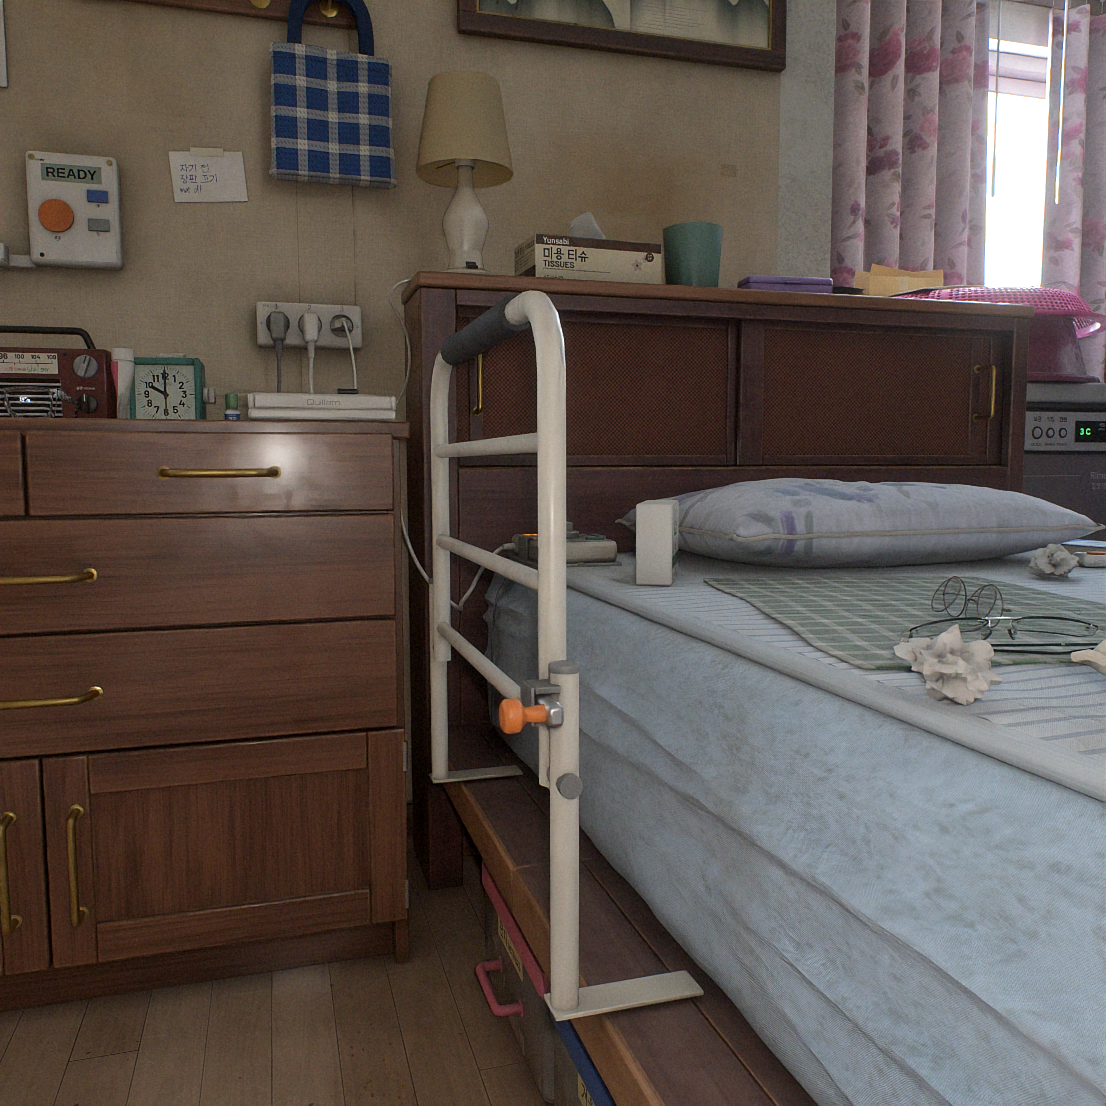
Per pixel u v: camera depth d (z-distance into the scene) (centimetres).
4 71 143.7
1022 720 50.7
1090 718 51.3
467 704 149.2
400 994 120.4
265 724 118.1
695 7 173.5
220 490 114.2
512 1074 104.5
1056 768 43.4
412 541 156.5
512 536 148.9
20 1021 114.8
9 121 144.9
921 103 300.8
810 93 183.2
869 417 169.0
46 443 108.3
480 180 157.6
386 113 155.7
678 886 76.7
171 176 152.1
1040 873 40.9
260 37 154.1
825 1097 57.1
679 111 175.9
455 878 151.0
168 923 116.8
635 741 84.5
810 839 56.3
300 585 117.9
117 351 139.0
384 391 164.7
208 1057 107.7
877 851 50.9
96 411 141.9
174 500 112.8
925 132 300.5
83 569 110.6
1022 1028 39.2
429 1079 103.7
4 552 108.0
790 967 59.4
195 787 116.9
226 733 116.9
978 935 43.5
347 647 120.2
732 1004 71.2
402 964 127.7
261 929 120.2
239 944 124.5
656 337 157.7
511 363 151.0
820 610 87.7
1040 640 72.4
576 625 102.0
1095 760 43.3
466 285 142.7
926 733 52.4
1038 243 345.0
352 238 161.0
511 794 117.0
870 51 299.8
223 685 116.3
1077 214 317.6
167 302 153.5
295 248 158.5
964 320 169.7
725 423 162.7
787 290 163.9
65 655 110.8
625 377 156.7
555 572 69.2
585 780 98.6
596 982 74.3
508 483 148.0
